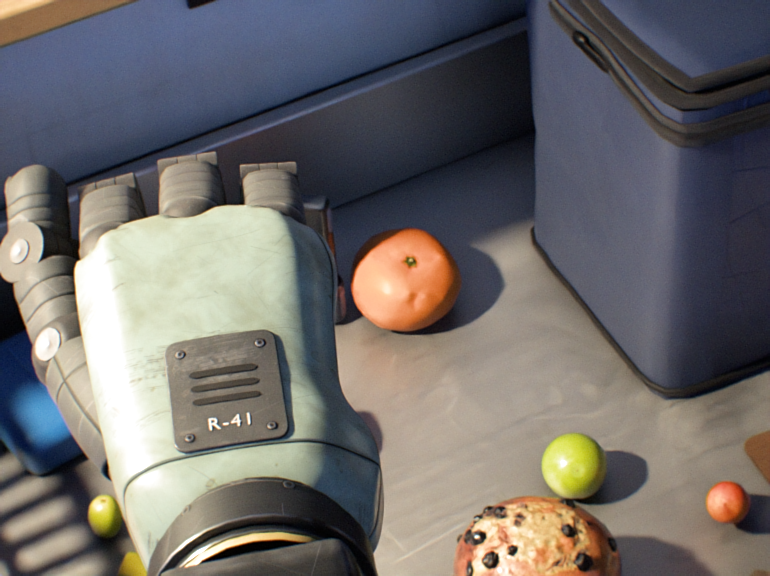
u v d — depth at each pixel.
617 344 1.246
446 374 1.250
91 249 0.646
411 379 1.249
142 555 0.598
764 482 1.170
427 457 1.201
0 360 1.236
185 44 1.261
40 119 1.243
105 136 1.274
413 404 1.233
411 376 1.251
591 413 1.218
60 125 1.253
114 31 1.230
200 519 0.563
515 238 1.337
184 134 1.304
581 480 1.145
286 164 0.704
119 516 1.160
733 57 1.075
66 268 0.674
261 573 0.546
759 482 1.170
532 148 1.405
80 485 1.202
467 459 1.197
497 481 1.183
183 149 1.285
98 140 1.274
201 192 0.661
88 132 1.266
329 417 0.602
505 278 1.310
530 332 1.272
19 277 0.678
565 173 1.243
